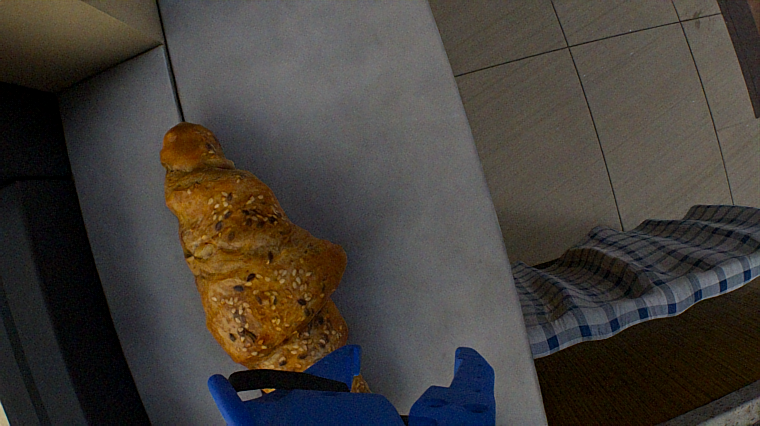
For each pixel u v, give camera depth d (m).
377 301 0.254
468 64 1.170
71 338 0.229
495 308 0.248
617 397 0.445
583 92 1.147
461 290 0.250
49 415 0.223
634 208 1.145
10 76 0.221
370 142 0.251
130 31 0.231
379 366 0.255
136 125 0.261
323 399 0.127
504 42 1.159
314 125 0.254
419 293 0.252
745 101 1.097
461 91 1.175
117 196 0.264
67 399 0.221
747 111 1.098
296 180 0.256
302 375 0.158
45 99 0.255
